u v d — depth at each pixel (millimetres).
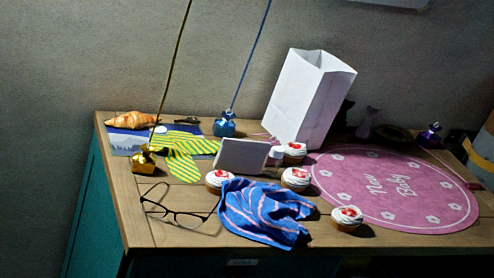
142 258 1454
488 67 2085
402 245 1590
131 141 1755
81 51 1751
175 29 1771
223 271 1537
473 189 1899
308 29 1860
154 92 1877
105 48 1761
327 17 1850
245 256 1522
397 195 1779
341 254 1553
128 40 1761
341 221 1574
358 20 1877
